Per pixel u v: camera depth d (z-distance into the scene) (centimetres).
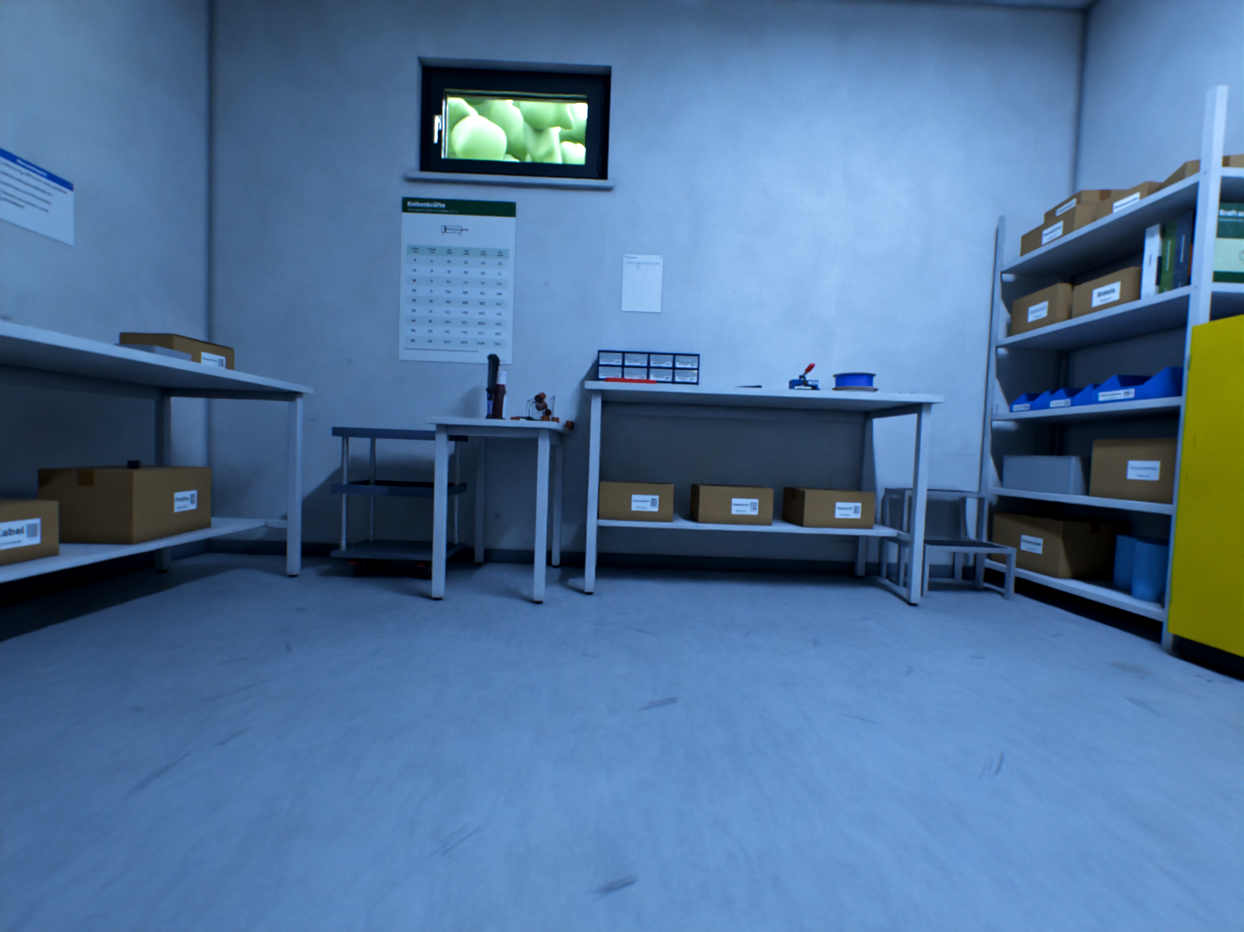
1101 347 261.9
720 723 123.0
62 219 203.4
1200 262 180.2
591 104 281.4
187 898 71.2
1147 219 211.3
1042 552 247.9
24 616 175.6
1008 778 105.7
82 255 211.9
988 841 87.8
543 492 209.6
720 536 286.8
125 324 231.6
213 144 275.0
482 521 275.8
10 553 143.6
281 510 283.2
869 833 88.6
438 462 208.5
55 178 200.3
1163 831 91.9
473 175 273.9
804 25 276.3
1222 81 213.2
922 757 112.1
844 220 280.7
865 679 150.9
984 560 265.3
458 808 90.9
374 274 278.7
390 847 81.5
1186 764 113.3
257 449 281.7
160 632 166.1
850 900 75.0
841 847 85.2
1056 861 83.9
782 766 106.9
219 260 277.4
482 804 92.1
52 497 171.7
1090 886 79.1
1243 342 160.2
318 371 280.4
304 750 106.1
